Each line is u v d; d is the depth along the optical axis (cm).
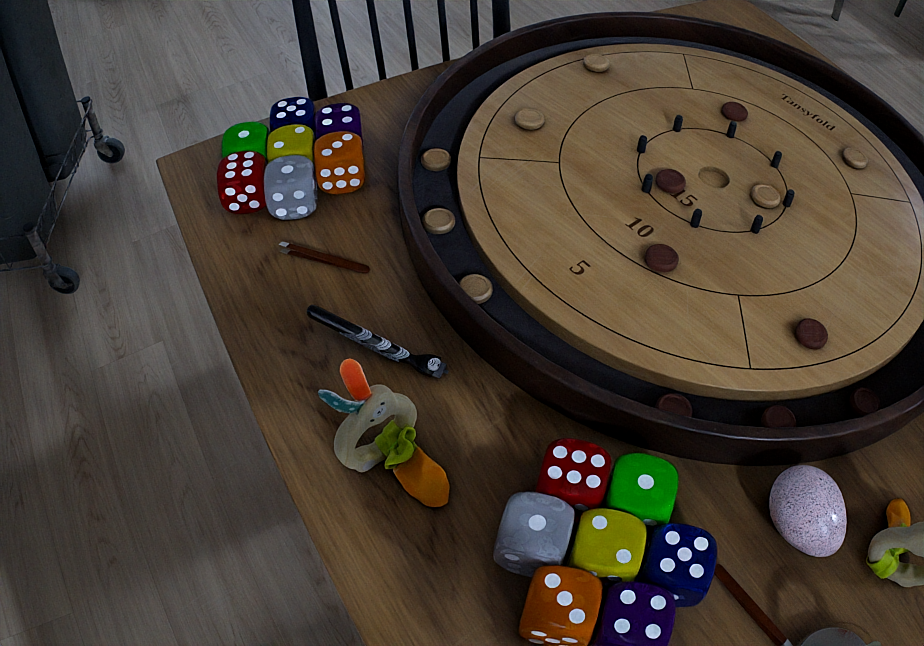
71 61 234.8
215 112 210.6
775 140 83.6
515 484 60.3
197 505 136.9
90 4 262.3
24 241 154.7
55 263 174.7
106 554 129.6
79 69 230.8
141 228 181.6
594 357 66.5
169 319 163.9
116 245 178.1
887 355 64.8
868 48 244.4
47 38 154.9
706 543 51.8
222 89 217.9
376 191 80.7
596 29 97.8
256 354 67.7
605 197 76.6
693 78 90.7
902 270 71.4
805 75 95.1
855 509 58.1
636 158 80.5
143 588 126.0
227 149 78.1
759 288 69.5
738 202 76.7
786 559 55.7
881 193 78.7
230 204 77.0
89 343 159.6
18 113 145.1
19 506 134.3
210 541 132.5
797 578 54.7
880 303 68.6
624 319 67.1
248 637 121.7
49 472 139.5
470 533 57.7
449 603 54.2
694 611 53.5
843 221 75.5
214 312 70.7
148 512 135.5
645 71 91.2
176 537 132.7
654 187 77.7
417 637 52.5
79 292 168.8
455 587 55.0
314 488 59.8
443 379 66.3
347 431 55.8
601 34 98.7
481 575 55.6
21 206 149.9
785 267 71.2
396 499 59.4
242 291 72.2
